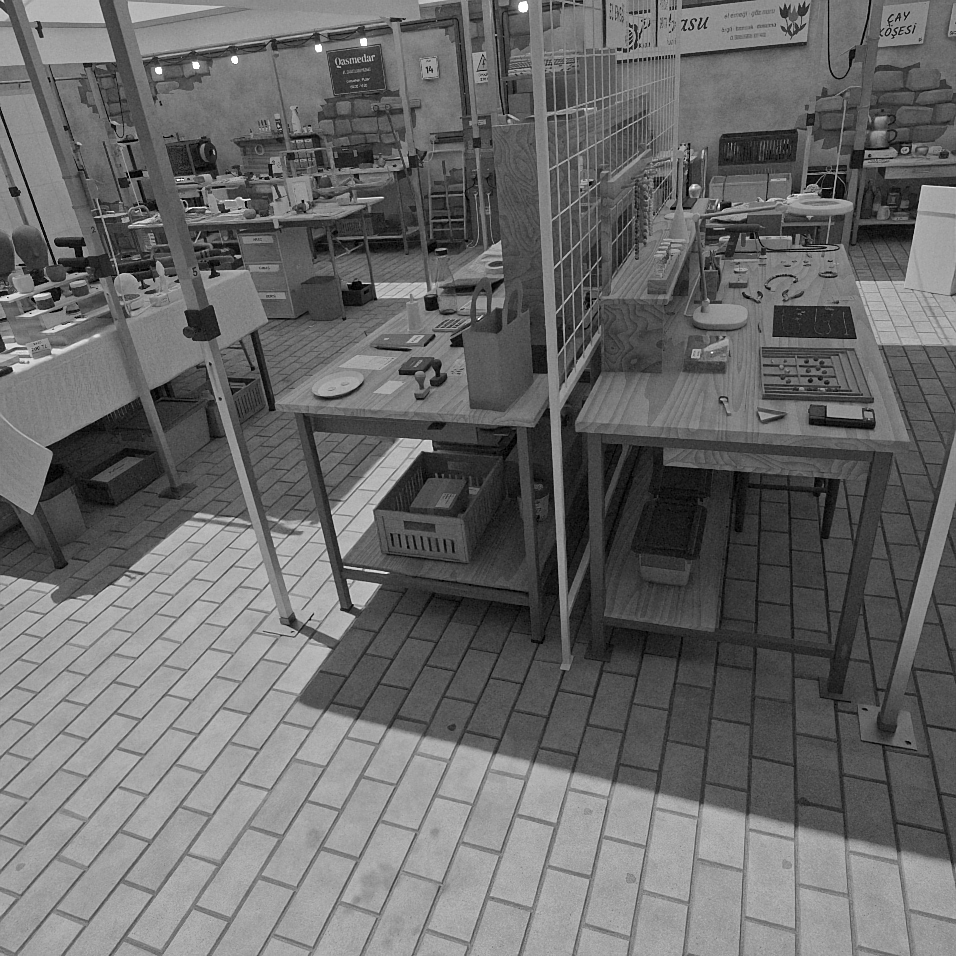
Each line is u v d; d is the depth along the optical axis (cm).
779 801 162.0
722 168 599.7
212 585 256.5
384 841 162.9
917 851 148.9
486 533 236.6
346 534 276.8
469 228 746.3
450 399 189.1
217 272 354.6
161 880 159.4
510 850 158.1
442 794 172.4
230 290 347.3
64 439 386.0
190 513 302.6
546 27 632.1
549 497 248.8
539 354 196.3
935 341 390.2
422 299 277.9
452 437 195.7
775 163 584.6
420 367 207.7
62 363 264.8
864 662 196.3
